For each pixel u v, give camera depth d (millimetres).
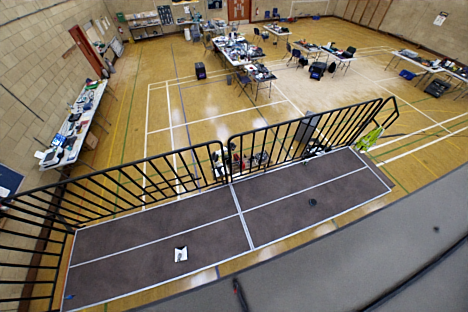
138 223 2138
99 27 7033
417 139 3892
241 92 5210
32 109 3104
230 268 2422
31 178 2775
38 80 3380
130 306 2149
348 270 2312
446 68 4966
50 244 2676
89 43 5893
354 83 5690
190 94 5562
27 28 3268
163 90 5829
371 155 3636
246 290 2238
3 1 2723
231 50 6109
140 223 2137
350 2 10950
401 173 3301
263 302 2143
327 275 2294
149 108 5152
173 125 4566
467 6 5803
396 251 2411
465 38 6263
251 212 2180
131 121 4776
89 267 1815
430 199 2897
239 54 5761
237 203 2266
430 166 3369
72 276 1753
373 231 2627
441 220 2637
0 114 2458
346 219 2787
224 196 2341
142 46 9299
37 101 3260
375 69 6402
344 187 2342
